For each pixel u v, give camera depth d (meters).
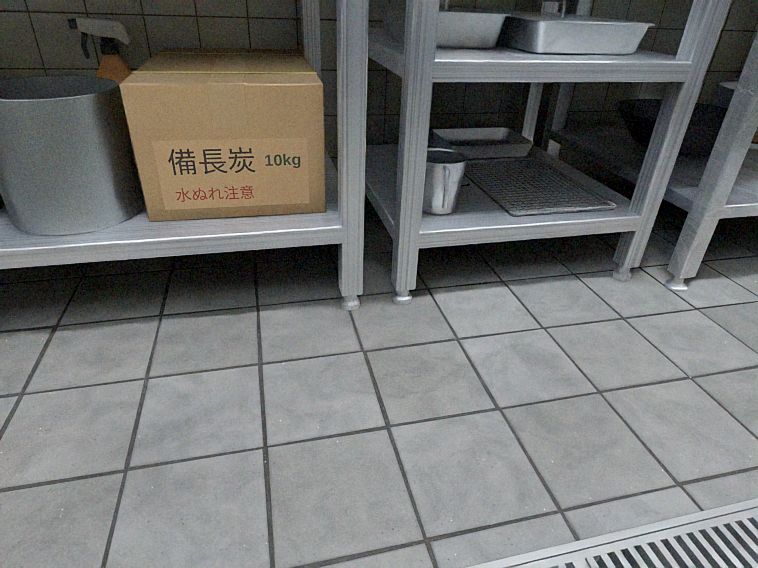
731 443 0.635
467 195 0.961
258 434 0.618
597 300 0.916
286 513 0.528
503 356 0.766
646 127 1.085
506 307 0.885
